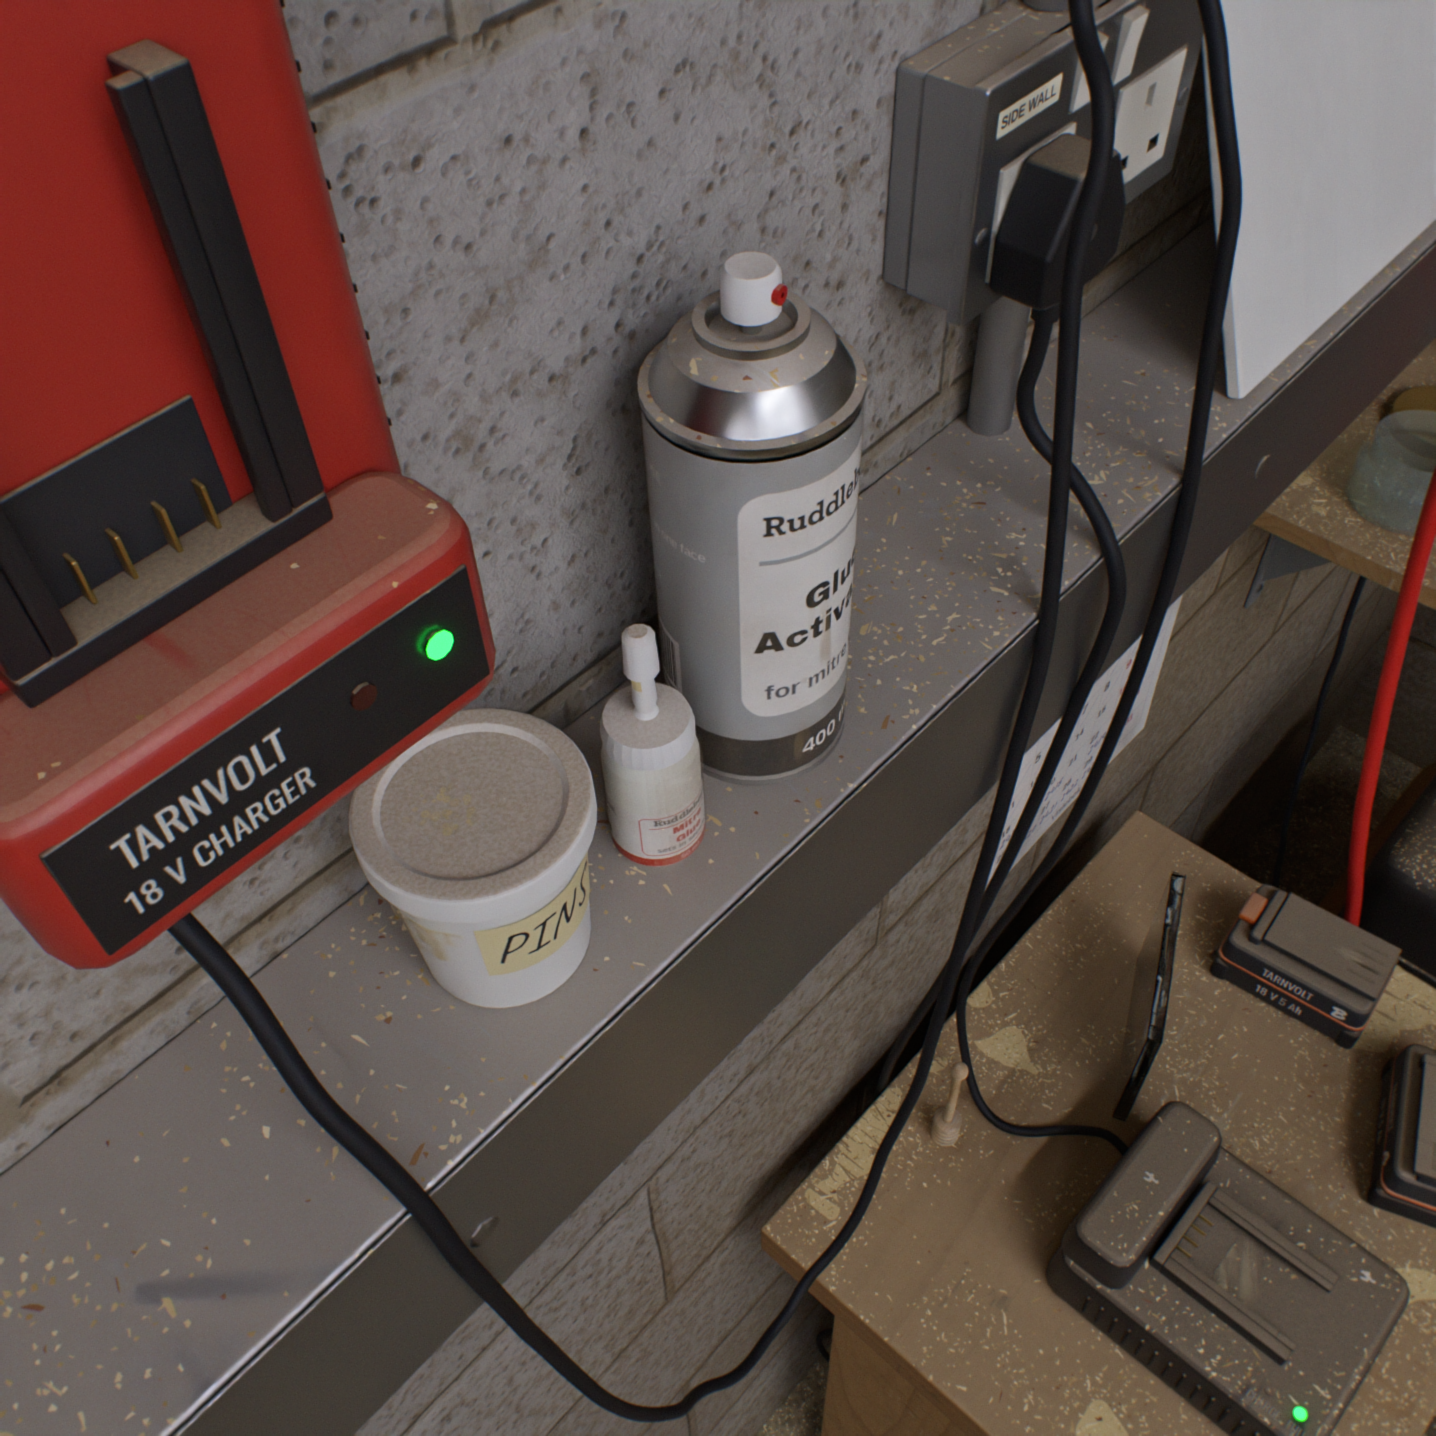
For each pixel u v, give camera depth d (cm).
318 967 44.4
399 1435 74.7
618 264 40.1
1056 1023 106.6
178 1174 40.0
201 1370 36.5
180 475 26.2
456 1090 41.4
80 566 25.6
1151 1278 88.8
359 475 29.6
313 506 27.6
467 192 34.6
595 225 38.6
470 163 34.2
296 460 26.6
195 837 26.8
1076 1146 100.1
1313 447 71.5
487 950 39.8
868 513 57.5
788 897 48.5
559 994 43.3
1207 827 173.3
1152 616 63.6
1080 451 59.4
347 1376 41.6
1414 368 116.2
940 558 55.5
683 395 37.6
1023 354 63.3
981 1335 91.9
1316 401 67.2
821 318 38.6
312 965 44.4
